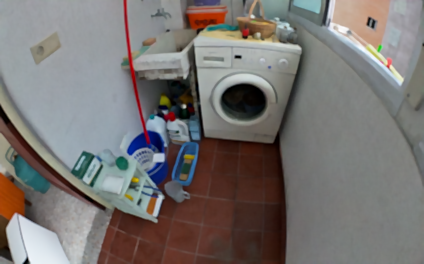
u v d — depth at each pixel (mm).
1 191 432
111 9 655
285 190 990
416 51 106
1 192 427
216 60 891
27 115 333
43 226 754
